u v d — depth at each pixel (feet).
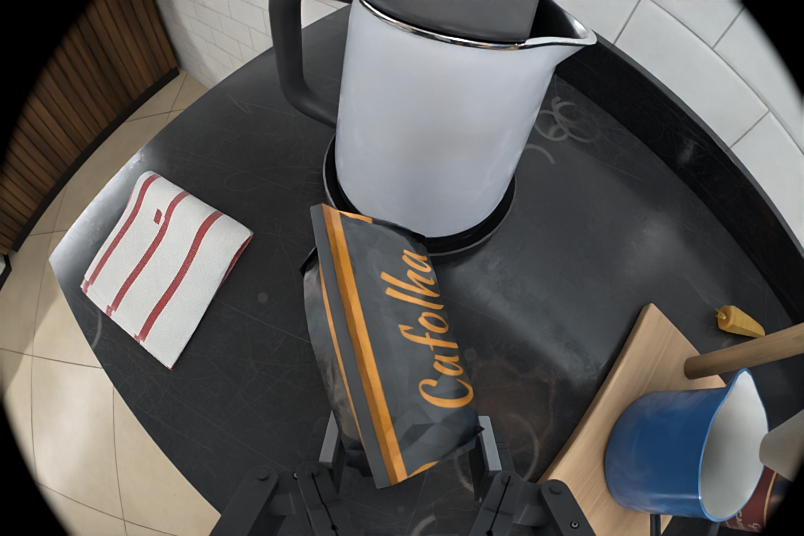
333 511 0.350
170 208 1.032
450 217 0.944
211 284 1.004
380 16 0.499
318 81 1.306
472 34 0.478
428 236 1.025
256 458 0.900
